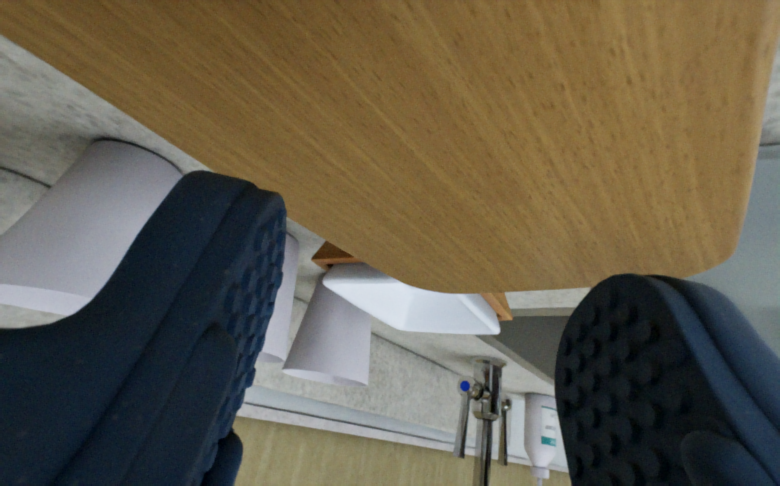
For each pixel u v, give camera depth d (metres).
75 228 0.215
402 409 0.642
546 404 0.852
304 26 0.080
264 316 0.059
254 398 0.475
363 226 0.153
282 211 0.056
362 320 0.379
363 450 0.625
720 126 0.087
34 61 0.202
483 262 0.165
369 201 0.135
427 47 0.080
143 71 0.099
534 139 0.098
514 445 1.080
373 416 0.639
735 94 0.081
